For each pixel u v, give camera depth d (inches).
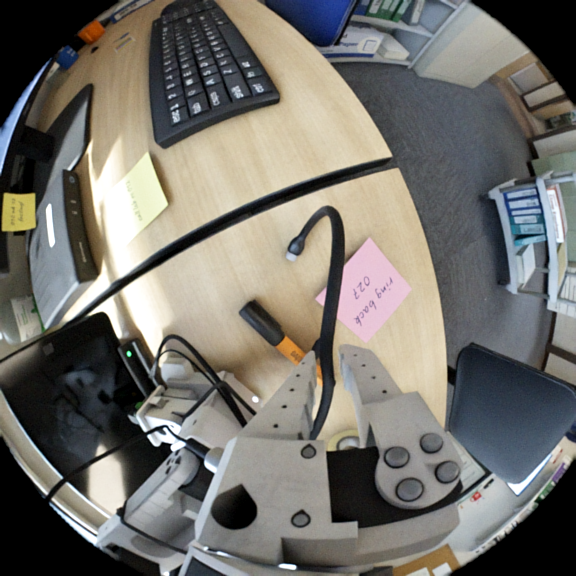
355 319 7.61
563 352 35.97
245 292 7.21
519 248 31.91
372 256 7.19
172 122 5.19
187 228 6.75
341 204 6.99
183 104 5.12
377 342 7.84
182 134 5.73
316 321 7.53
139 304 6.98
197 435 3.20
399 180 6.97
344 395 8.12
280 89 6.09
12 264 4.43
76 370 4.17
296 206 6.91
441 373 8.48
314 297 7.40
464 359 14.15
